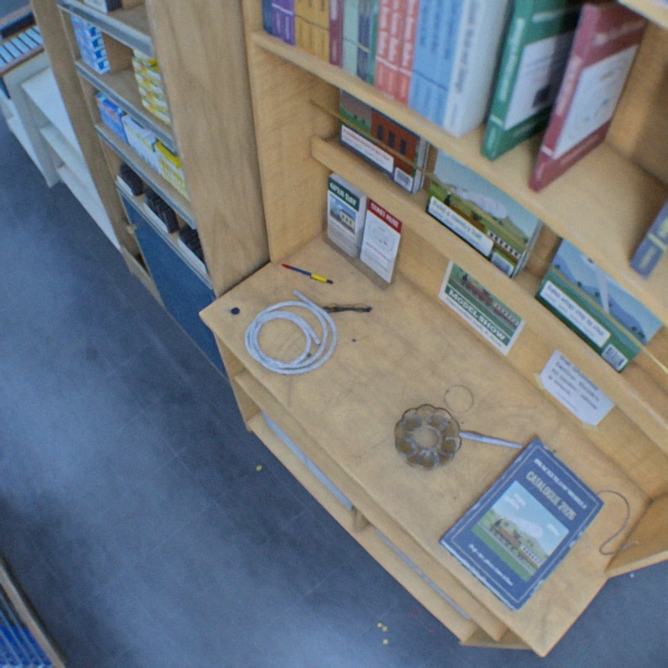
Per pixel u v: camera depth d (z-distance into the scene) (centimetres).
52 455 187.2
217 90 87.3
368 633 158.6
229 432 194.1
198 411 198.0
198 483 184.3
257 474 186.5
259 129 97.0
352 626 159.9
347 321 125.7
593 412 104.3
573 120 51.3
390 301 128.5
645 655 146.4
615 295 77.2
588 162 62.9
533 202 58.6
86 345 211.6
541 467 104.6
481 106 62.4
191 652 153.6
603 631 153.7
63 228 244.8
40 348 210.7
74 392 200.8
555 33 49.1
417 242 119.4
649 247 50.0
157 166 115.0
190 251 129.1
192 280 143.3
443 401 115.8
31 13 209.8
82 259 234.4
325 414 114.3
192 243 128.4
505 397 116.2
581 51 41.8
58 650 148.1
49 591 160.4
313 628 159.5
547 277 87.3
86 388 201.8
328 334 123.9
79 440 190.8
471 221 92.8
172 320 217.6
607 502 103.2
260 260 134.4
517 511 100.2
